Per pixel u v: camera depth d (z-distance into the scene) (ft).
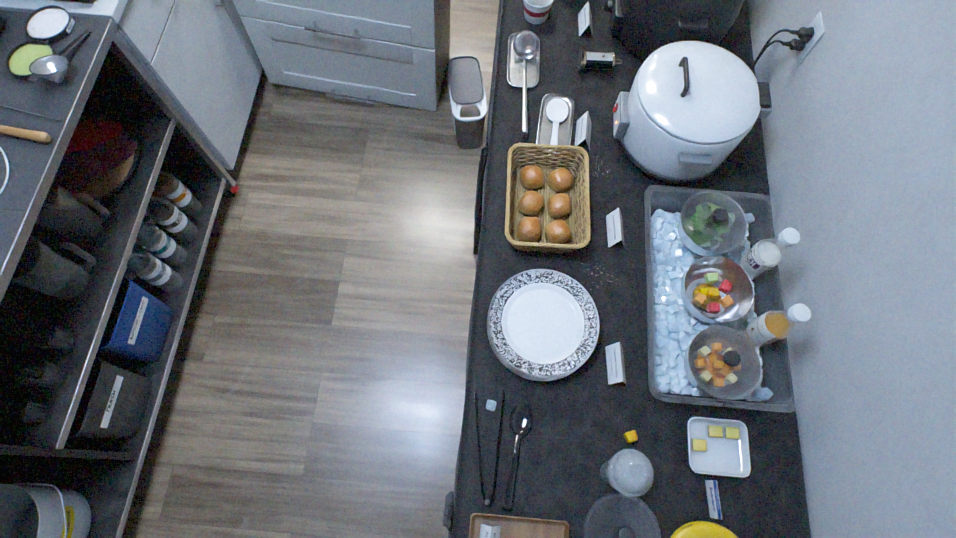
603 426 4.030
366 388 6.495
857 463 3.551
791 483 3.913
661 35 4.810
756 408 4.100
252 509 5.996
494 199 4.700
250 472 6.133
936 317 3.028
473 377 4.150
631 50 5.195
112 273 5.089
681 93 4.151
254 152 7.640
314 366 6.577
